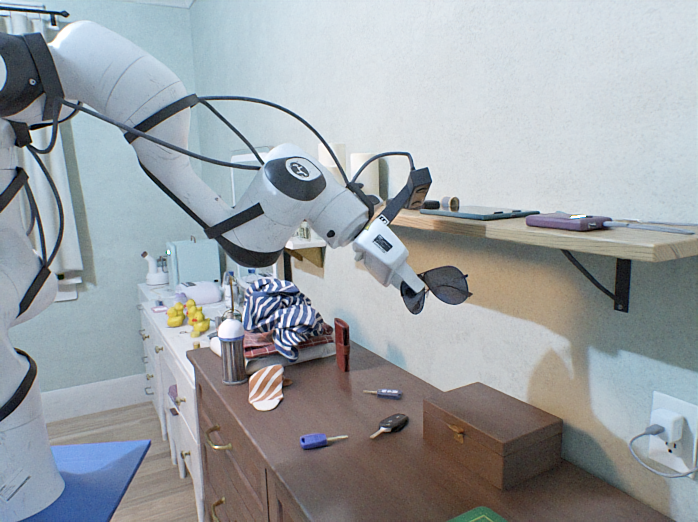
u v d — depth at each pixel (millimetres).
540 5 953
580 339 956
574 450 995
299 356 1506
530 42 981
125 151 3086
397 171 1409
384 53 1402
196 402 1734
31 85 683
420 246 1355
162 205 3224
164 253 3270
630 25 812
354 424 1134
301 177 766
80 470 949
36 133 2729
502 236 806
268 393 1291
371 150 1513
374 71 1454
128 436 2899
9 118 726
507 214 911
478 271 1174
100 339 3169
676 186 778
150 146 754
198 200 802
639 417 871
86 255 3068
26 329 2980
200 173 3302
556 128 952
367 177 1423
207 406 1519
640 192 827
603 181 881
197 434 1751
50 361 3060
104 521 807
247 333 1571
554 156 962
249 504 1218
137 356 3283
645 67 799
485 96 1097
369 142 1518
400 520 823
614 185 865
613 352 900
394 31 1352
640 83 808
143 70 721
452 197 1131
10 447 809
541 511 834
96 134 3004
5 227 776
